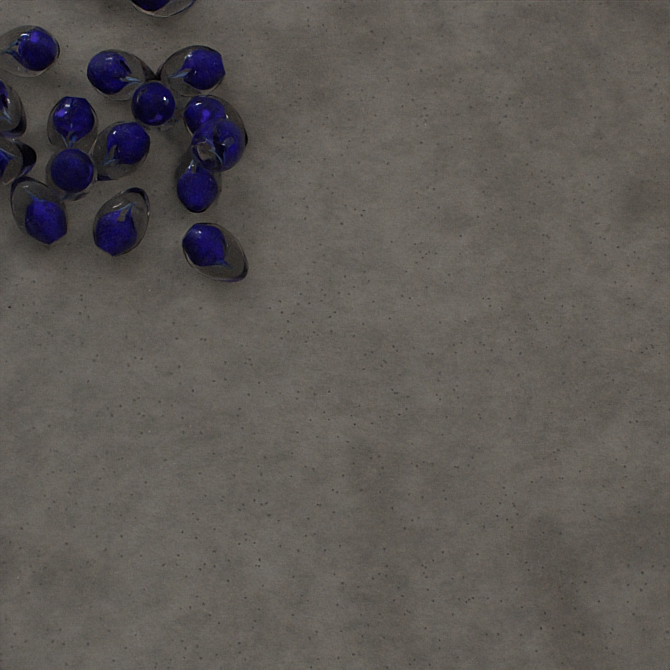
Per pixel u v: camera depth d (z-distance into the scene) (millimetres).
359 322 1619
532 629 1542
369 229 1647
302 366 1605
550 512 1574
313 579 1548
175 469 1572
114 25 1698
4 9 1699
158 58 1690
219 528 1558
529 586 1553
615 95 1697
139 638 1527
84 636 1525
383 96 1687
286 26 1705
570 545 1566
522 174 1669
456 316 1625
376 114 1681
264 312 1619
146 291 1620
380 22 1710
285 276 1630
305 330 1615
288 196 1653
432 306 1627
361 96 1686
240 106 1678
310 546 1556
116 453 1574
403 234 1646
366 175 1662
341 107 1682
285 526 1561
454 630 1539
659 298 1638
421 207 1655
